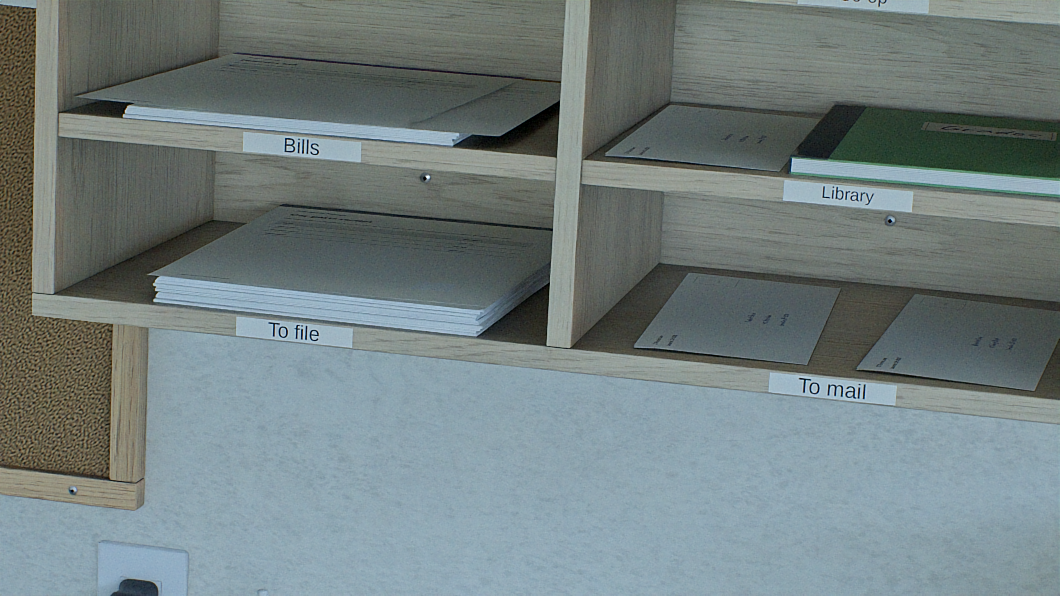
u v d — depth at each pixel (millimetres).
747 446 1911
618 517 1943
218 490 2012
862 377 1581
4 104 1981
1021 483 1871
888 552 1902
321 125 1635
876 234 1855
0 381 2024
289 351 1978
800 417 1898
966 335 1705
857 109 1795
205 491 2014
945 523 1889
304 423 1986
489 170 1606
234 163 1954
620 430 1931
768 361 1609
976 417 1869
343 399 1975
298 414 1986
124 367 1989
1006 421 1865
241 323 1659
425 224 1894
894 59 1830
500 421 1950
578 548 1955
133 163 1797
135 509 2010
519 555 1966
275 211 1913
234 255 1749
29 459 2031
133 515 2032
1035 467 1866
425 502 1976
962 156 1613
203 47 1908
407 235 1850
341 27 1916
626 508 1941
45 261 1682
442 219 1917
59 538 2050
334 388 1975
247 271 1700
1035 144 1680
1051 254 1830
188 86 1745
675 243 1889
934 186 1563
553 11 1878
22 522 2054
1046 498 1869
